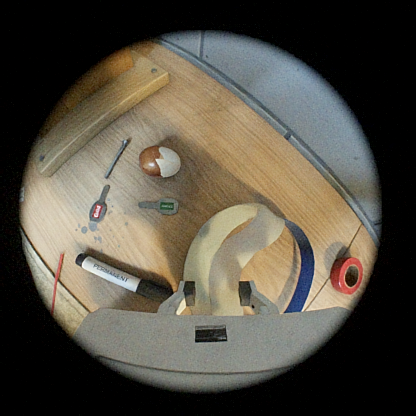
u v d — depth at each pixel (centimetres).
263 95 24.2
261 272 21.6
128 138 23.7
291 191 23.9
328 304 21.3
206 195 23.0
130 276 19.4
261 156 24.6
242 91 27.0
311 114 20.6
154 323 10.0
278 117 25.3
